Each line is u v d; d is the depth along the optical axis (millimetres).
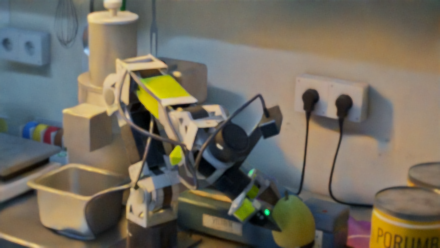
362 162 2098
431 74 1963
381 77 2024
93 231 1879
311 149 2156
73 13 2415
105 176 1975
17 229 1918
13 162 2061
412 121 2012
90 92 1931
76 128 1882
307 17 2079
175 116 1645
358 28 2023
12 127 2590
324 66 2087
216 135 1599
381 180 2084
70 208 1868
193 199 1909
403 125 2025
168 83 1732
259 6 2133
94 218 1870
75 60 2450
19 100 2589
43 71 2517
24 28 2515
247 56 2182
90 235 1880
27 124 2414
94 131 1880
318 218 1761
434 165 1926
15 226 1932
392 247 1690
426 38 1949
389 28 1986
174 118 1646
